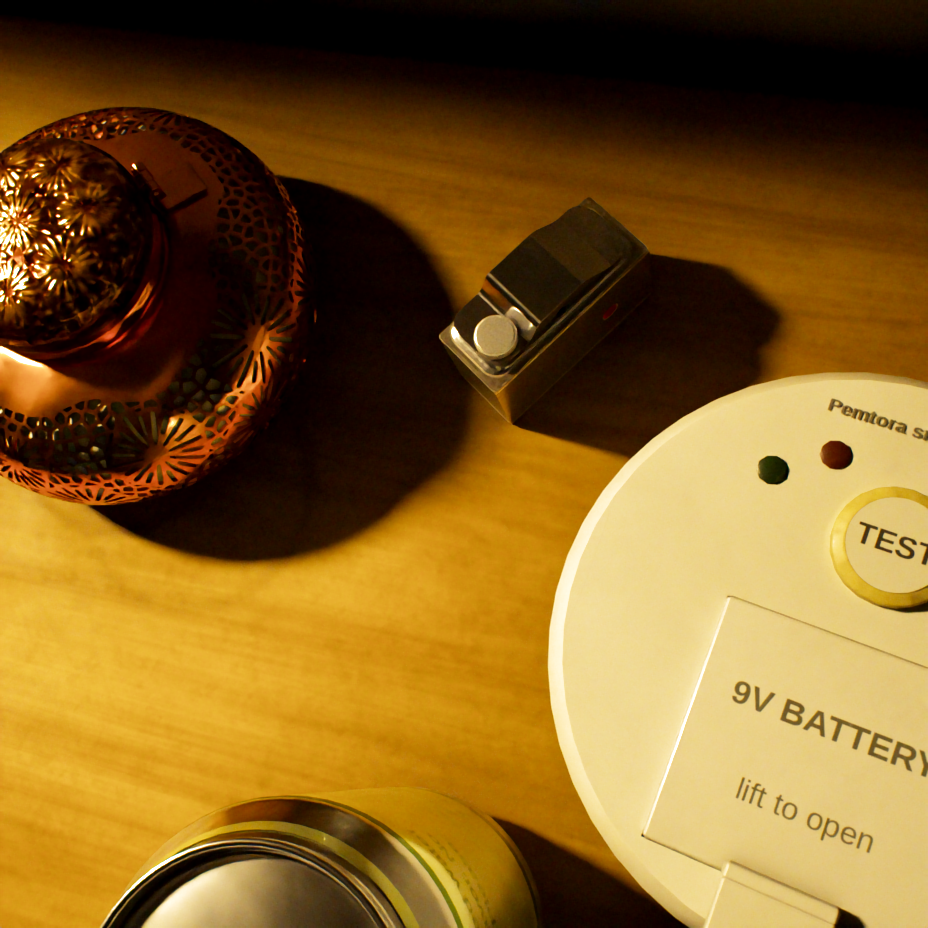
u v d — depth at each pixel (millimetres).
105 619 320
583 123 332
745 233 314
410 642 302
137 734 310
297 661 307
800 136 318
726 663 244
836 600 246
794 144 318
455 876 198
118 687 315
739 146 321
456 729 294
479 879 213
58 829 307
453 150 338
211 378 286
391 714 298
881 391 256
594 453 306
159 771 306
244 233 292
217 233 290
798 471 255
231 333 286
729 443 259
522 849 283
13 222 270
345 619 307
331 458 320
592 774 246
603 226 287
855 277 305
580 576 258
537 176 331
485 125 338
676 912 240
